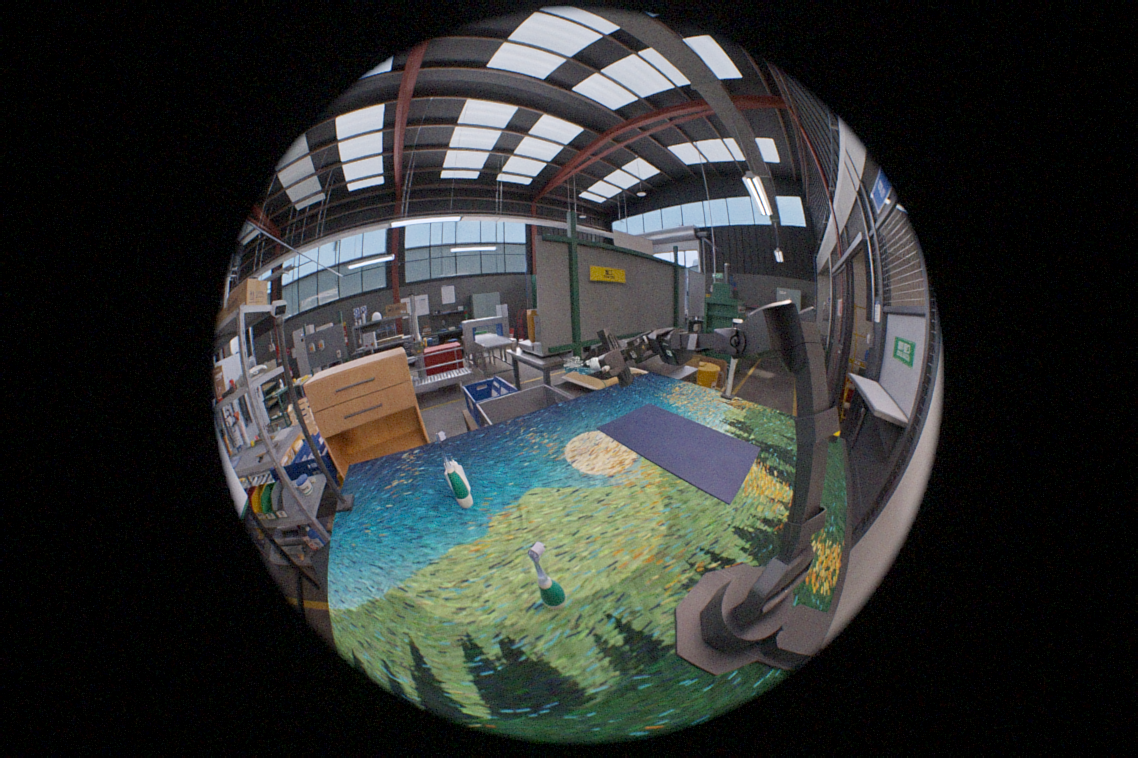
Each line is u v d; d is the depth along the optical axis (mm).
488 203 6040
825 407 121
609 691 74
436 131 2354
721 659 77
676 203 6433
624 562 304
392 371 1129
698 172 4975
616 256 1848
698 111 1947
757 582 113
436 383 3156
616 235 1793
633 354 499
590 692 75
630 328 2165
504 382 1880
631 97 2122
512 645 151
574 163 4799
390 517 341
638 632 172
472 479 515
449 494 454
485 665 104
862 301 1521
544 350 1635
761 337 156
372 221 3801
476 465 571
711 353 3607
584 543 351
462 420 2583
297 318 2857
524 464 584
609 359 458
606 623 195
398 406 1187
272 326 2064
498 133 3217
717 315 3303
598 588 259
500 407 1345
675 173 5474
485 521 392
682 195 6105
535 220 5392
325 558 300
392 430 1461
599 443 670
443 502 426
